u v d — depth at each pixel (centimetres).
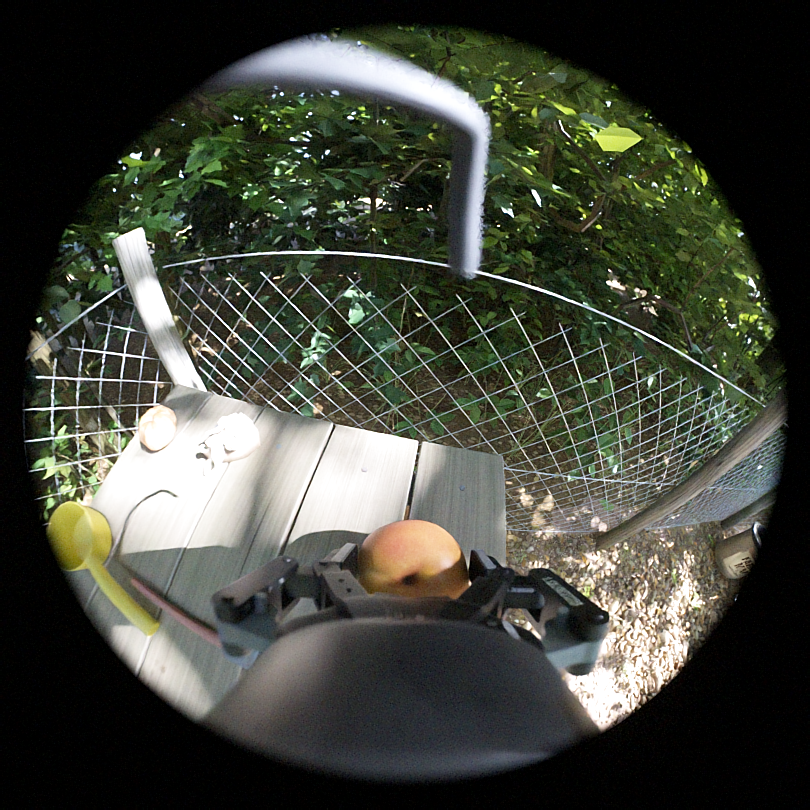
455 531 21.0
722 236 20.2
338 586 7.6
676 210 36.0
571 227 83.3
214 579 14.4
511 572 9.9
